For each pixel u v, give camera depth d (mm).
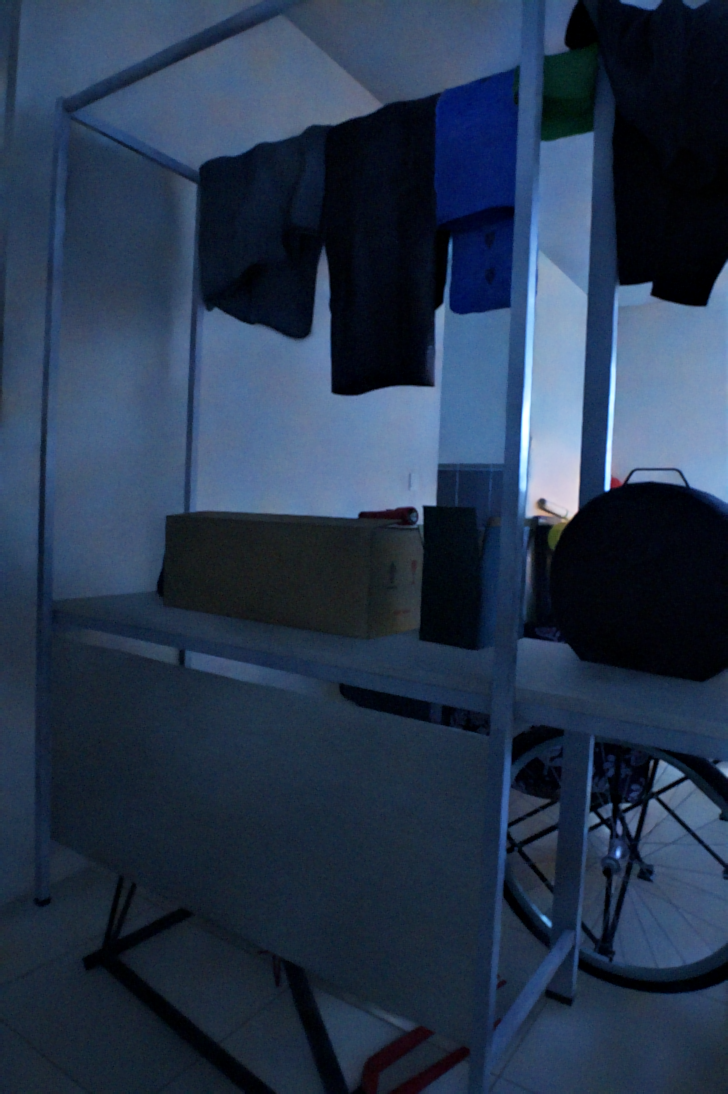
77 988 1474
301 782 1312
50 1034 1335
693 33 1282
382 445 3145
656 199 1334
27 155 1711
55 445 1737
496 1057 1137
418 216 1621
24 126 1698
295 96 2523
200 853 1465
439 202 1590
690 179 1311
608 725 1014
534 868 1750
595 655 1284
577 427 5444
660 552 1206
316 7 2393
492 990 1088
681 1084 1272
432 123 1603
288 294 1957
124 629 1613
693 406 5424
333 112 2712
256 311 1959
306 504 2721
